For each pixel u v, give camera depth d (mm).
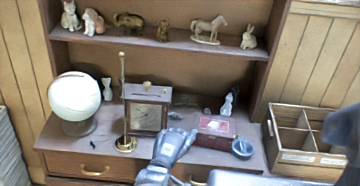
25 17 1382
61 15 1326
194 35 1297
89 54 1460
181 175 1316
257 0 1259
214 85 1530
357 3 1257
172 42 1259
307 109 1529
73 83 1169
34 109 1721
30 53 1497
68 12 1221
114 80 1545
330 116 435
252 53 1246
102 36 1250
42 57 1507
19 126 1810
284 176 1390
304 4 1272
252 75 1482
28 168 2041
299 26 1338
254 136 1388
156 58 1453
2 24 1410
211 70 1478
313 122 1579
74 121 1325
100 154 1246
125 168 1308
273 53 1218
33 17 1380
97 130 1339
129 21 1222
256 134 1399
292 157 1319
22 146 1917
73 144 1271
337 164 1330
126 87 1253
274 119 1437
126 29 1252
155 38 1272
